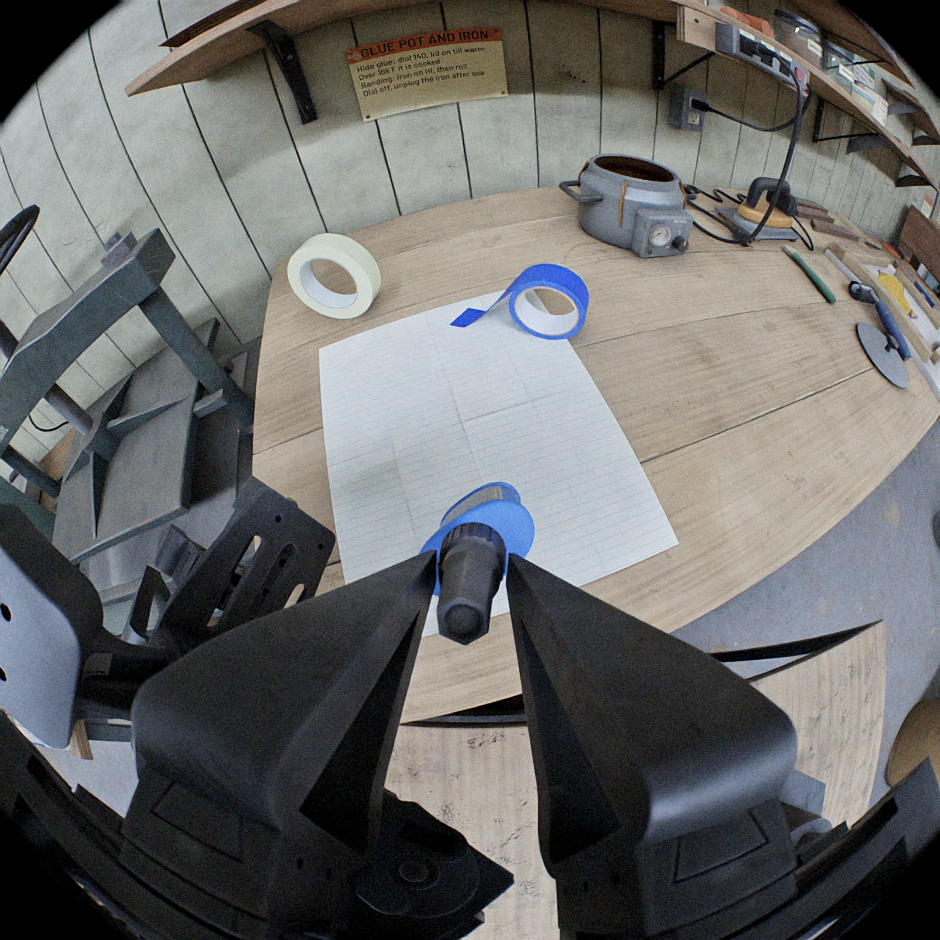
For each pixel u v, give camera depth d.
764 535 0.272
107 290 0.208
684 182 0.622
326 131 0.401
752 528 0.277
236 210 0.460
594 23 0.273
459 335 0.403
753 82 0.325
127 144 0.218
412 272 0.472
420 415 0.360
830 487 0.279
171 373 0.435
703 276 0.429
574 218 0.512
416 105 0.404
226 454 0.481
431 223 0.538
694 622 1.026
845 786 0.164
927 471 1.039
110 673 0.051
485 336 0.398
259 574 0.119
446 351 0.394
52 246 0.249
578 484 0.313
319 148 0.424
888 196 0.512
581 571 0.281
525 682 0.072
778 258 0.458
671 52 0.311
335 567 0.302
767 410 0.326
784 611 0.976
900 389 0.317
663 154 0.553
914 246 0.576
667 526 0.288
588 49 0.331
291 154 0.413
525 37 0.308
